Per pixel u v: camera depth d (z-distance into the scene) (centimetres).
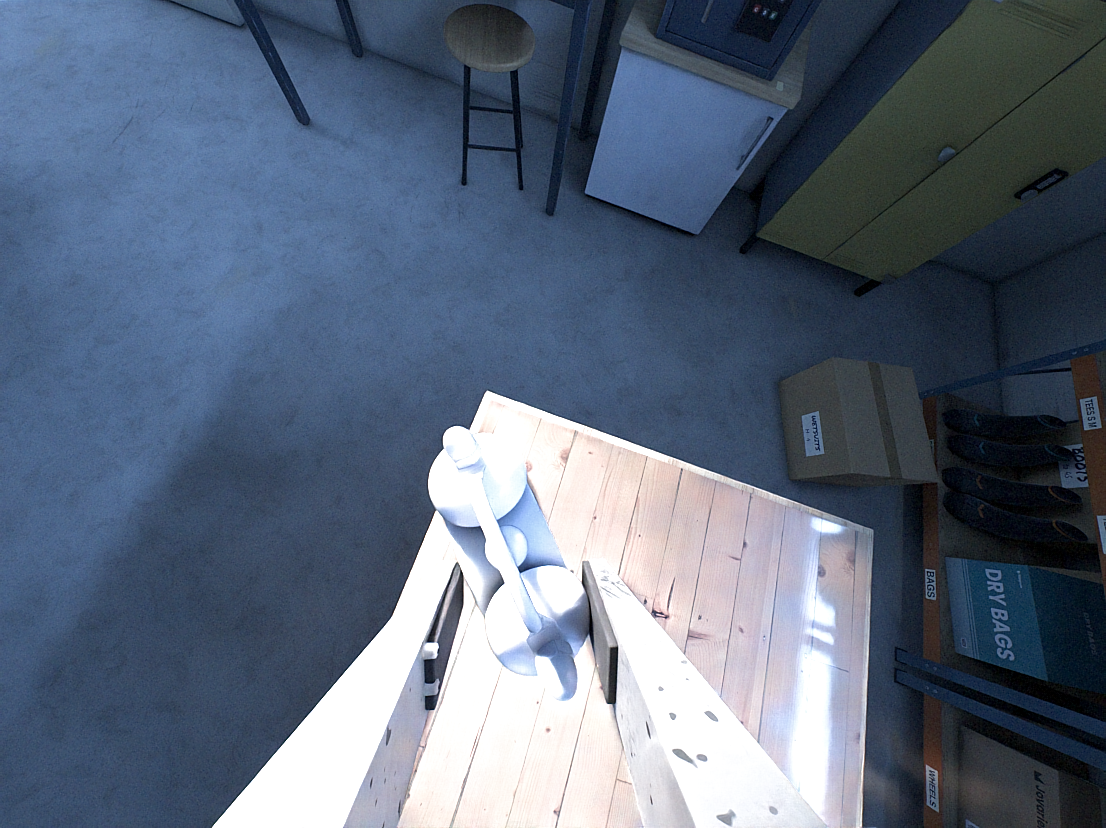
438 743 37.3
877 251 142.3
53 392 115.5
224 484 113.8
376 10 157.7
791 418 138.5
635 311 149.9
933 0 95.2
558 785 37.4
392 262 143.0
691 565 45.3
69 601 101.0
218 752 95.6
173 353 123.3
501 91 171.5
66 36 155.6
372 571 111.8
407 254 144.9
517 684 39.5
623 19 134.5
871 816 108.9
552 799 37.1
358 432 123.1
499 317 141.7
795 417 136.6
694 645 42.7
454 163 160.7
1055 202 142.5
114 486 110.1
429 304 139.8
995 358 165.4
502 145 167.0
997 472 133.1
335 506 115.7
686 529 46.5
